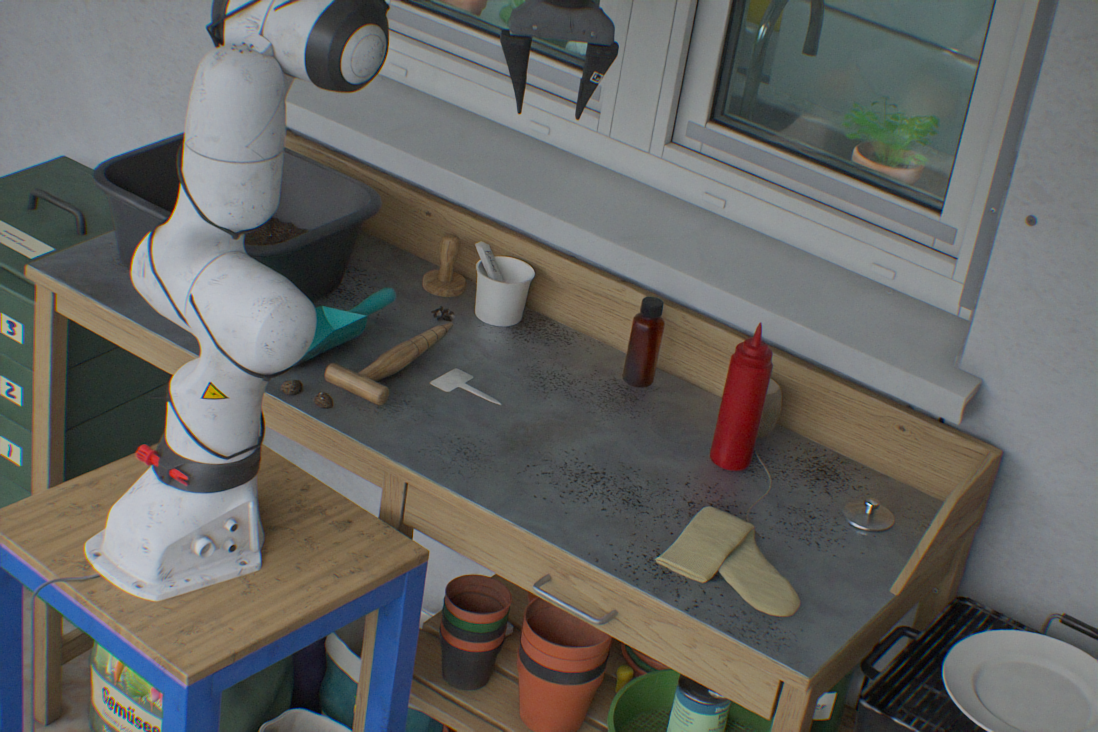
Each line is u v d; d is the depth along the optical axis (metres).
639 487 2.548
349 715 3.155
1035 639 2.481
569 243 2.829
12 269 2.999
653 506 2.515
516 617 2.865
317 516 2.495
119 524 2.317
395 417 2.608
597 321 2.863
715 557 2.409
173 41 3.224
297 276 2.768
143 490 2.329
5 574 2.403
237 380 2.235
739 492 2.573
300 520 2.481
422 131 2.995
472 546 2.515
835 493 2.606
